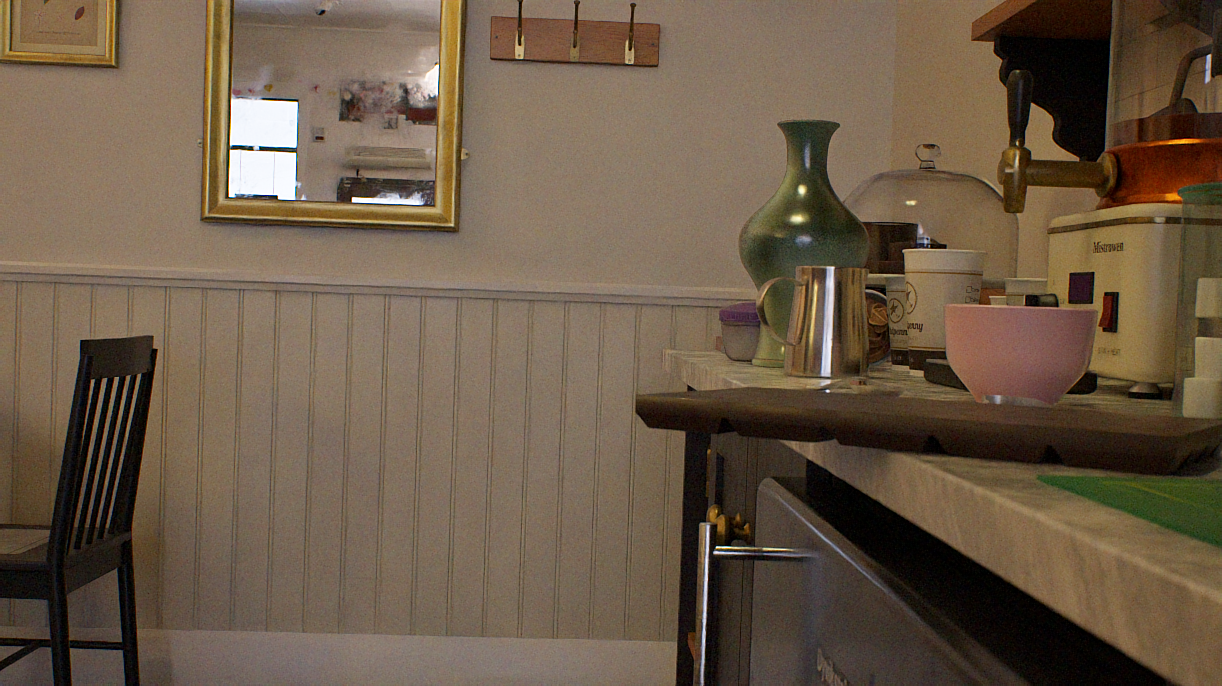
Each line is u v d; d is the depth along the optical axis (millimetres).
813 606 795
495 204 3406
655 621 3460
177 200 3370
